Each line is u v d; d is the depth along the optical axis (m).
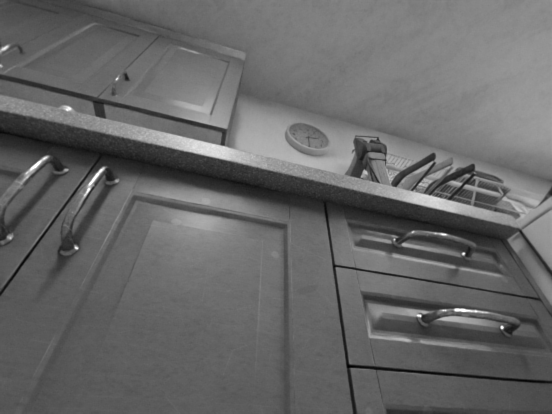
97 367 0.276
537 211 0.609
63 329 0.290
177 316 0.329
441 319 0.432
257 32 1.712
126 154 0.470
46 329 0.284
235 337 0.331
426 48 1.763
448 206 0.578
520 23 1.653
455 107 2.047
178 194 0.452
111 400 0.262
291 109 2.035
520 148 2.297
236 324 0.342
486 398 0.365
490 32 1.692
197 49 1.476
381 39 1.731
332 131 1.983
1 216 0.316
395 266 0.478
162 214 0.423
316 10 1.625
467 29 1.683
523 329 0.467
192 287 0.357
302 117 1.999
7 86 0.939
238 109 1.827
